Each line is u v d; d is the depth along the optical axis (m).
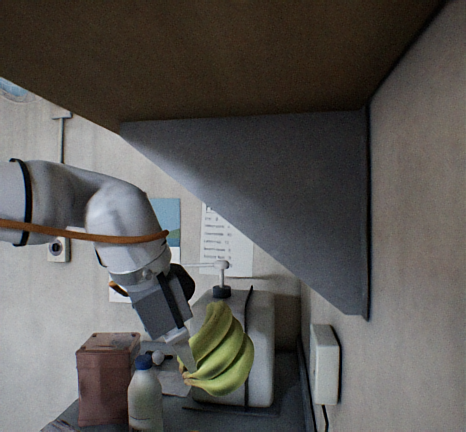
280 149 0.284
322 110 0.275
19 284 1.279
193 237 1.164
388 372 0.208
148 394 0.590
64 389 1.243
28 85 0.211
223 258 1.144
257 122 0.287
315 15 0.140
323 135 0.278
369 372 0.254
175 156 0.299
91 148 1.230
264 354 0.738
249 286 1.130
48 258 1.219
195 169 0.296
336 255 0.276
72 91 0.226
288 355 1.057
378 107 0.234
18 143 1.286
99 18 0.140
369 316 0.261
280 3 0.132
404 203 0.187
